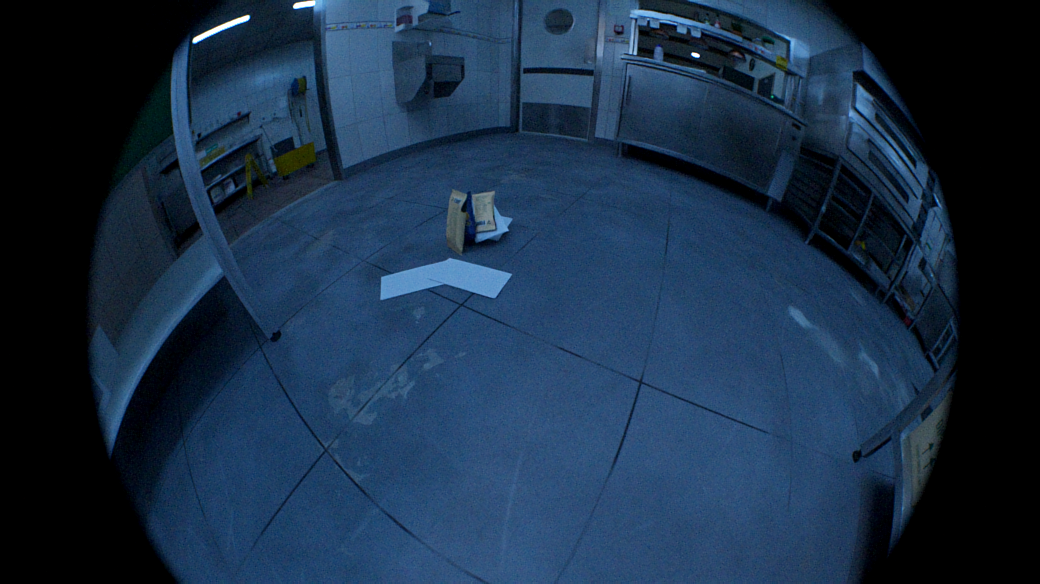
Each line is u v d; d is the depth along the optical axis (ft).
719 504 0.897
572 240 2.626
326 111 3.651
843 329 1.815
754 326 1.822
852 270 3.677
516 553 0.834
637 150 7.508
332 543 0.723
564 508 0.987
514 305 1.915
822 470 0.800
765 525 0.718
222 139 5.296
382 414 1.274
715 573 0.620
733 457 1.071
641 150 7.436
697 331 1.771
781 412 1.215
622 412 1.336
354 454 1.088
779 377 1.425
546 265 2.283
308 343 1.577
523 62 6.993
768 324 1.845
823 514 0.562
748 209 4.682
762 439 1.110
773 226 4.160
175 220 3.857
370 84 4.114
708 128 4.501
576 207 3.282
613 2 3.903
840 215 4.007
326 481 0.950
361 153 5.076
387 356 1.553
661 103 4.778
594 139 7.993
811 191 4.496
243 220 4.187
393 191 3.854
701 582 0.608
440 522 0.914
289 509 0.770
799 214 4.230
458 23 4.709
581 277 2.177
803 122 2.593
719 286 2.209
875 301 2.622
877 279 2.457
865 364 1.353
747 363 1.542
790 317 1.932
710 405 1.331
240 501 0.660
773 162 3.934
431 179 4.228
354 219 3.105
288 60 5.886
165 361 1.074
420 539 0.843
